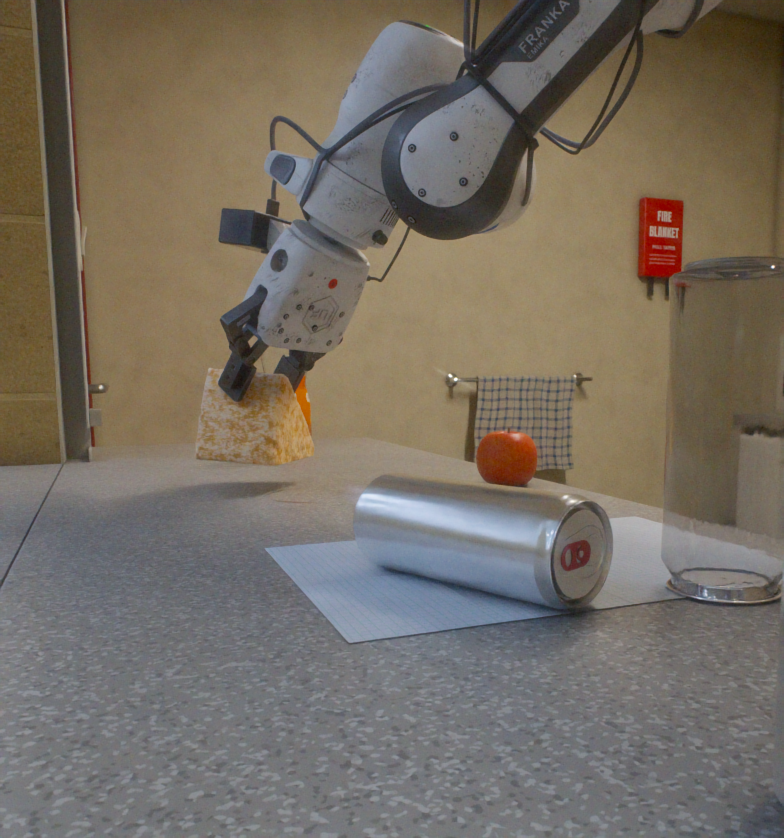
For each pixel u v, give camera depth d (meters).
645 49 2.983
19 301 1.034
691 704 0.287
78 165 2.312
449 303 2.801
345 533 0.596
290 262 0.702
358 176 0.673
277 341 0.733
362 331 2.693
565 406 2.939
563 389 2.922
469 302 2.830
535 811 0.218
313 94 2.542
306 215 0.706
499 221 0.650
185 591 0.439
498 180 0.579
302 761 0.246
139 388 2.445
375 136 0.661
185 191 2.431
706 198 3.166
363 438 1.468
